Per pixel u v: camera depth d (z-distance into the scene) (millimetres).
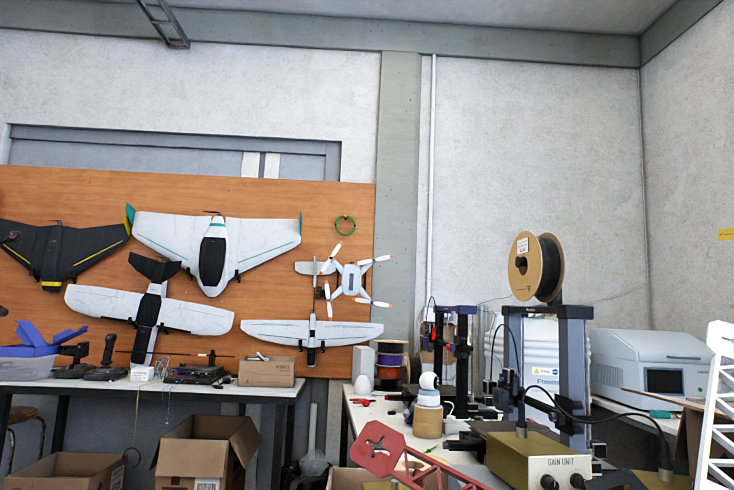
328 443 2549
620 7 2721
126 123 2779
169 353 2411
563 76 2945
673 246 2574
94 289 2499
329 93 2861
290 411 2509
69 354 2230
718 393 359
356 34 2897
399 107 2834
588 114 2912
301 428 2612
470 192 2802
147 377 2201
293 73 2872
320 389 2628
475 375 2638
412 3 2760
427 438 1439
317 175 2840
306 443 2601
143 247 2630
